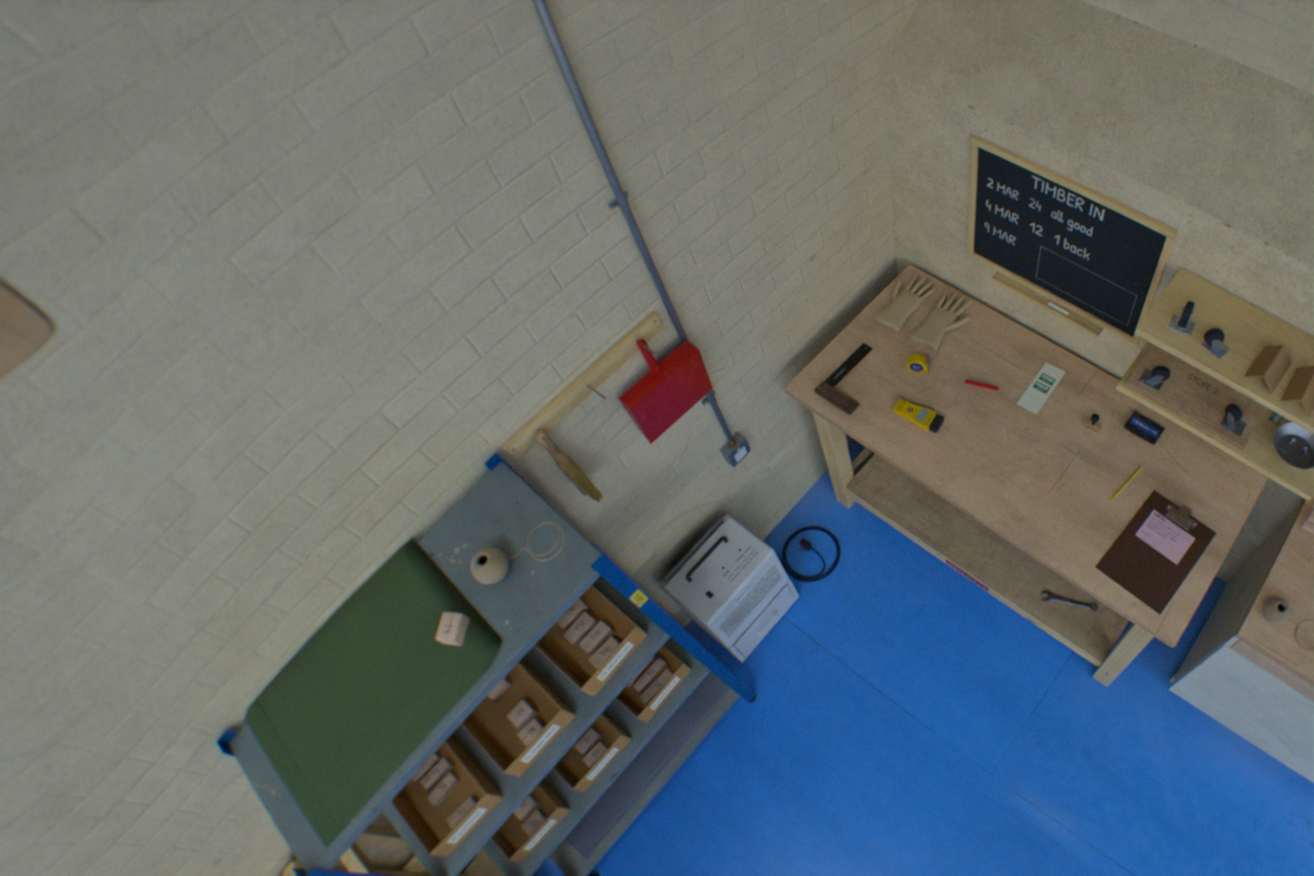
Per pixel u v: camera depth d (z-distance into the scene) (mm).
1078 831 2510
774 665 2840
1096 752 2655
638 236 1659
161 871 1239
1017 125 1974
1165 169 1830
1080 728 2703
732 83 1681
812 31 1800
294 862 1554
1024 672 2819
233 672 1261
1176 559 2127
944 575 3030
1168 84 1820
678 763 2469
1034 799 2573
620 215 1618
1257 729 2451
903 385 2460
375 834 1750
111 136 726
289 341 1110
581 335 1706
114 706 1035
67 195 711
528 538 1546
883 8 1970
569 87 1315
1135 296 2147
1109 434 2355
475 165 1259
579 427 1857
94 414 853
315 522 1313
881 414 2402
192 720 1203
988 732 2702
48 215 701
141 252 829
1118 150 1874
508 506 1589
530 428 1689
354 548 1425
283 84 902
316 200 1039
